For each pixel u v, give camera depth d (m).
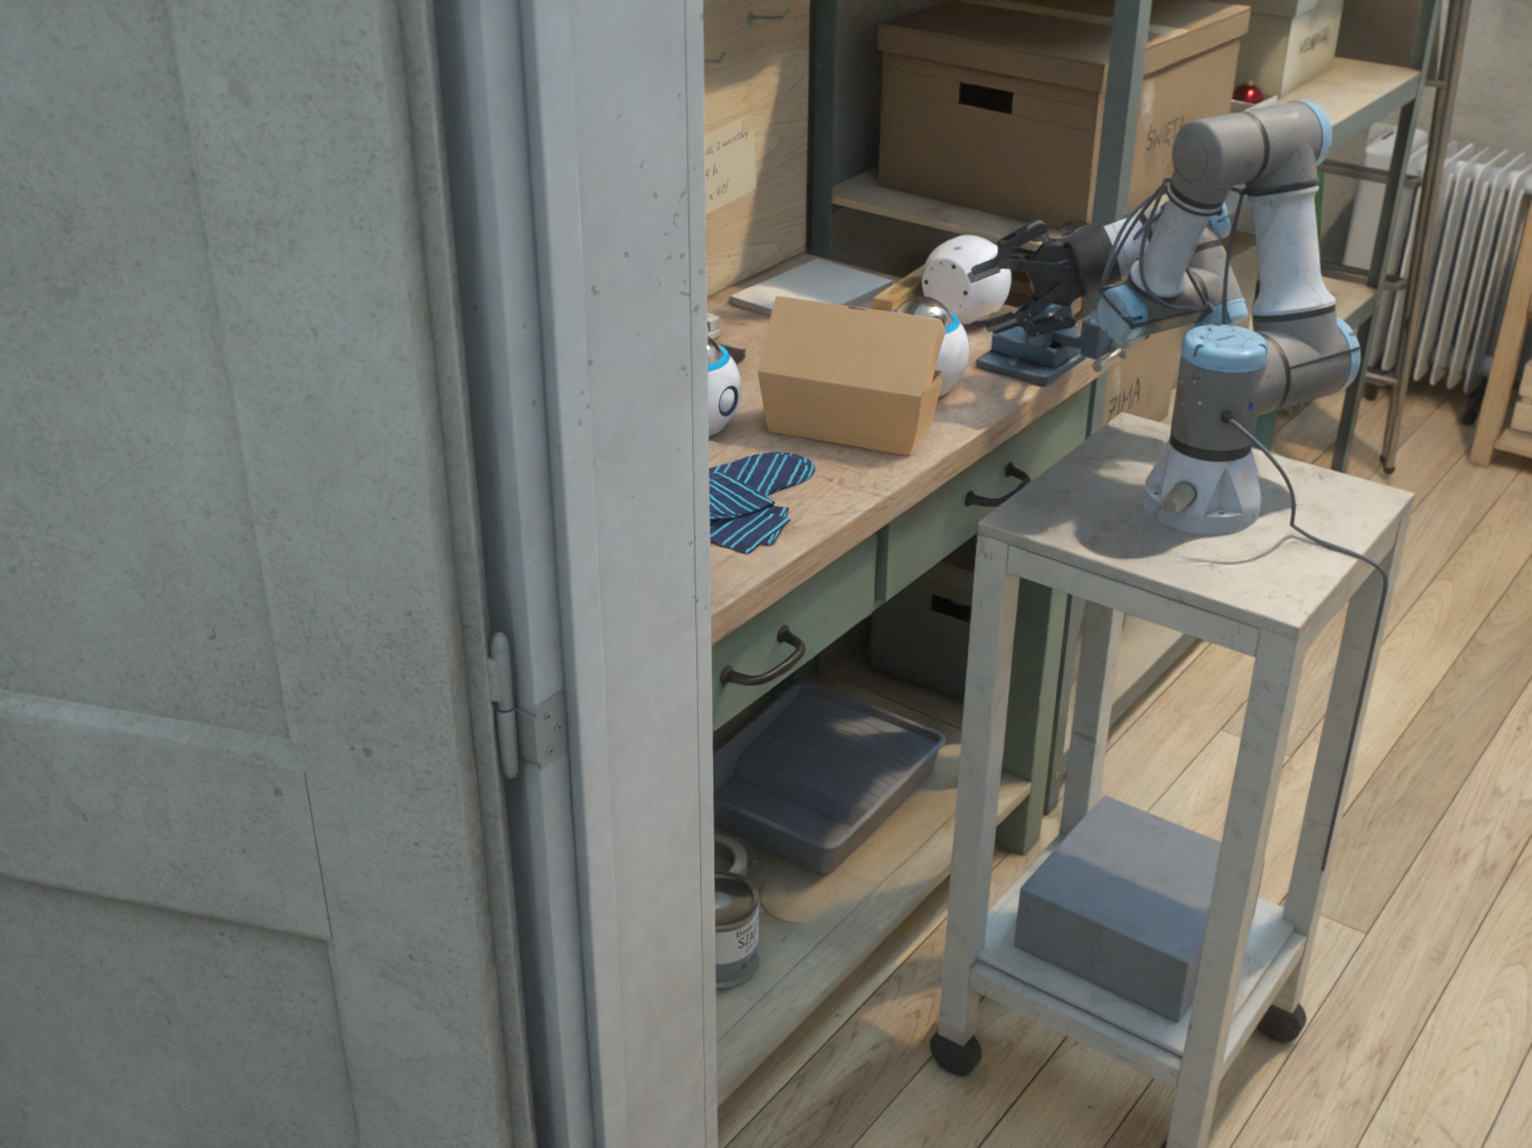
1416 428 4.097
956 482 2.079
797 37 2.394
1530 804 2.843
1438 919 2.598
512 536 1.131
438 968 1.294
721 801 2.494
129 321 1.086
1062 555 1.843
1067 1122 2.255
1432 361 4.188
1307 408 4.193
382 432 1.062
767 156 2.425
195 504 1.147
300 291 1.026
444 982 1.300
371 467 1.077
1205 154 1.767
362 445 1.070
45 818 1.325
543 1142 1.478
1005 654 1.975
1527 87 4.010
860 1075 2.323
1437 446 4.013
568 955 1.329
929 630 2.890
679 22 1.091
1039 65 2.341
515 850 1.313
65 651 1.248
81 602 1.220
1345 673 2.064
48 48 1.004
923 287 2.306
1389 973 2.498
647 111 1.093
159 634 1.215
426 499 1.078
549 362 1.082
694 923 1.477
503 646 1.166
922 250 2.941
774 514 1.852
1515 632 3.307
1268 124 1.792
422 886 1.254
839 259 2.735
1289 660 1.728
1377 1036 2.390
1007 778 2.652
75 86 1.012
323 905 1.292
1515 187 3.826
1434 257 4.052
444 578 1.118
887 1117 2.260
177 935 1.376
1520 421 3.892
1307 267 1.847
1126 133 2.233
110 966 1.418
